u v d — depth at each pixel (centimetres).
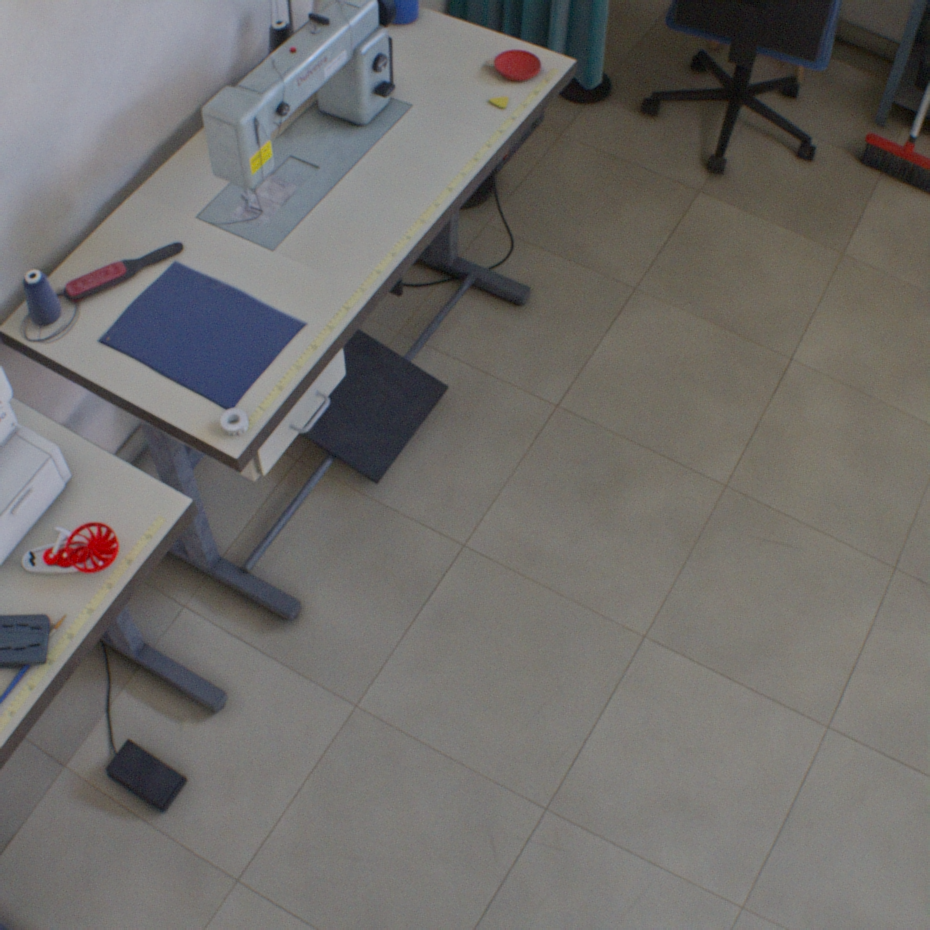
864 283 312.3
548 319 301.4
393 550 264.0
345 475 274.5
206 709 242.0
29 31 178.4
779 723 242.7
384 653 250.3
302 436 280.2
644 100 344.2
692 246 317.3
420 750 238.5
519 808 232.1
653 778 235.9
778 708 244.6
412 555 263.4
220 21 225.7
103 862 222.6
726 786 235.0
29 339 198.4
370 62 217.4
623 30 372.1
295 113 231.8
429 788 234.1
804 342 299.8
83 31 190.6
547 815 231.4
